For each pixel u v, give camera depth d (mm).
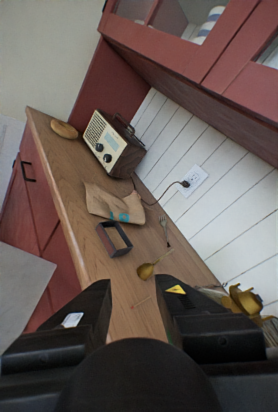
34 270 242
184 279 443
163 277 146
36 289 227
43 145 517
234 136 466
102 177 591
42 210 487
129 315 284
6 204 870
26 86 669
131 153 577
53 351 70
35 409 59
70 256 353
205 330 72
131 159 599
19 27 561
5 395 60
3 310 195
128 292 315
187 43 332
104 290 131
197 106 460
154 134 762
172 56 354
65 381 63
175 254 505
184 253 540
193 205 614
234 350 70
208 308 98
